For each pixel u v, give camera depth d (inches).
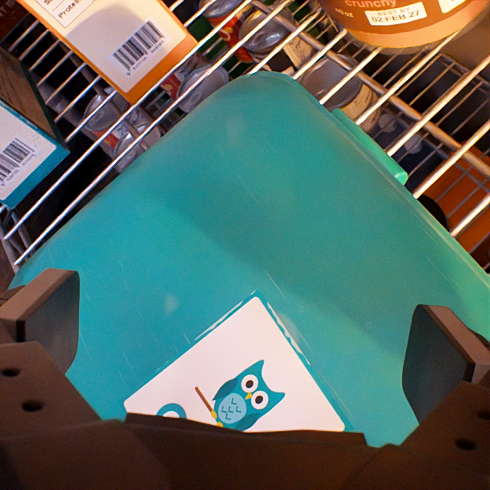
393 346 6.12
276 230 7.31
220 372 6.87
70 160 64.69
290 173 7.53
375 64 46.37
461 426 2.71
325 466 2.74
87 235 8.76
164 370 7.23
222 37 34.95
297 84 8.35
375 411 5.95
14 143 13.96
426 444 2.53
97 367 7.76
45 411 2.50
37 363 2.94
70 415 2.50
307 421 6.19
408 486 2.05
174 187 8.32
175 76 33.41
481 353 4.31
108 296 8.13
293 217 7.27
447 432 2.65
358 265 6.65
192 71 31.88
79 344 8.05
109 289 8.17
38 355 3.03
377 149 8.40
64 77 71.34
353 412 6.05
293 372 6.47
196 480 2.54
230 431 3.06
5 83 14.43
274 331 6.76
